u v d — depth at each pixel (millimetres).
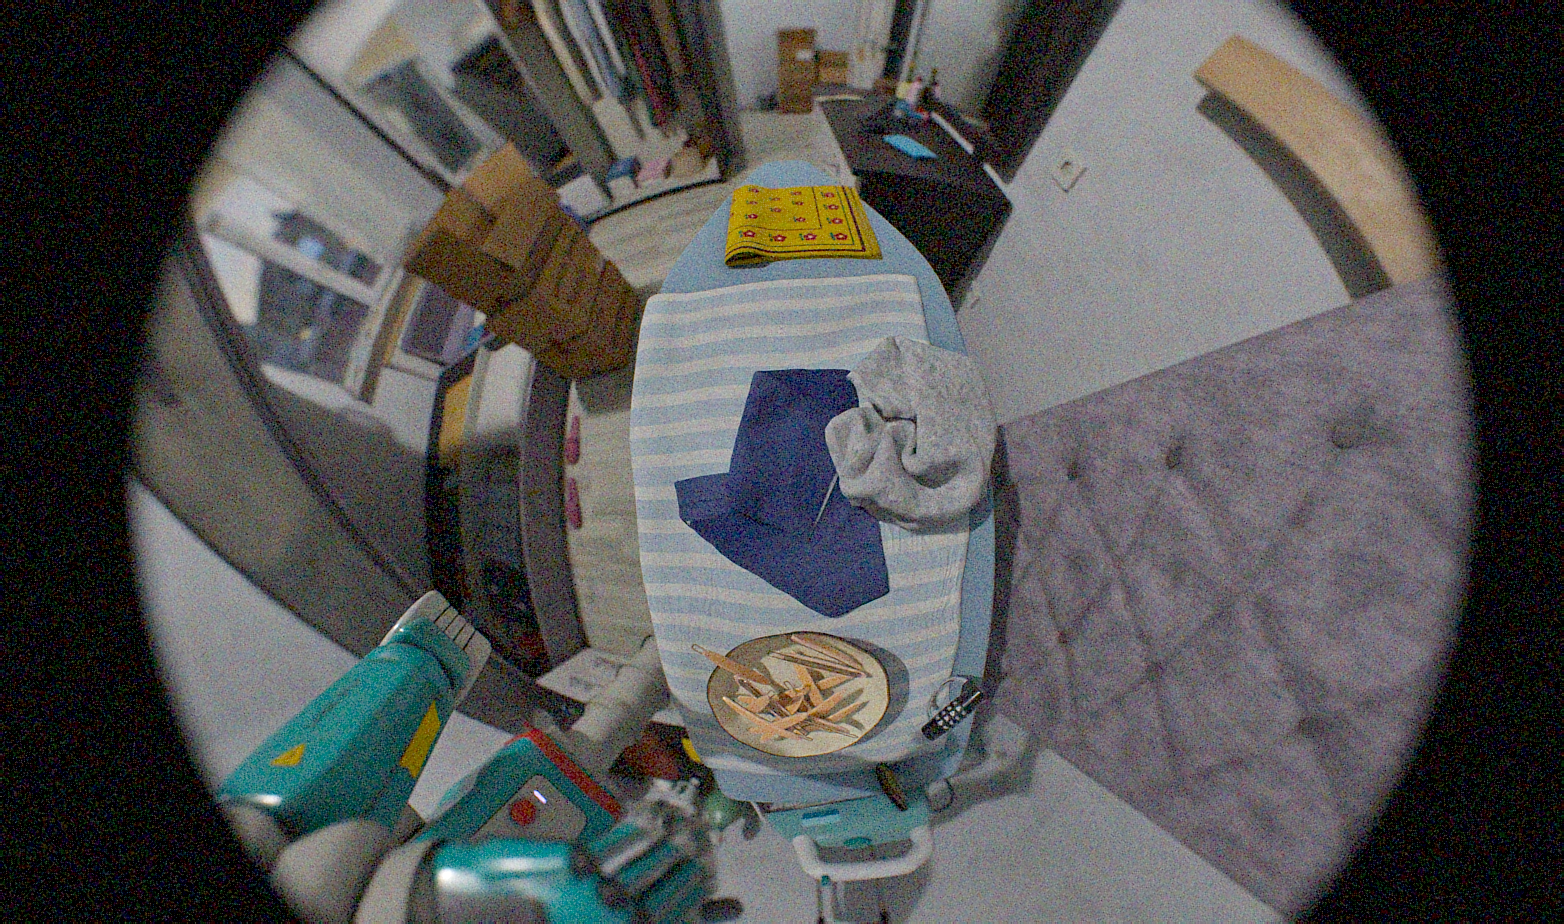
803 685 240
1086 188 215
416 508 850
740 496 267
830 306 306
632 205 1323
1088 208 240
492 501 929
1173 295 158
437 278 273
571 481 1160
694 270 316
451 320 935
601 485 1176
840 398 294
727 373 301
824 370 296
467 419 928
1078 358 444
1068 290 405
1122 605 229
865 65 478
